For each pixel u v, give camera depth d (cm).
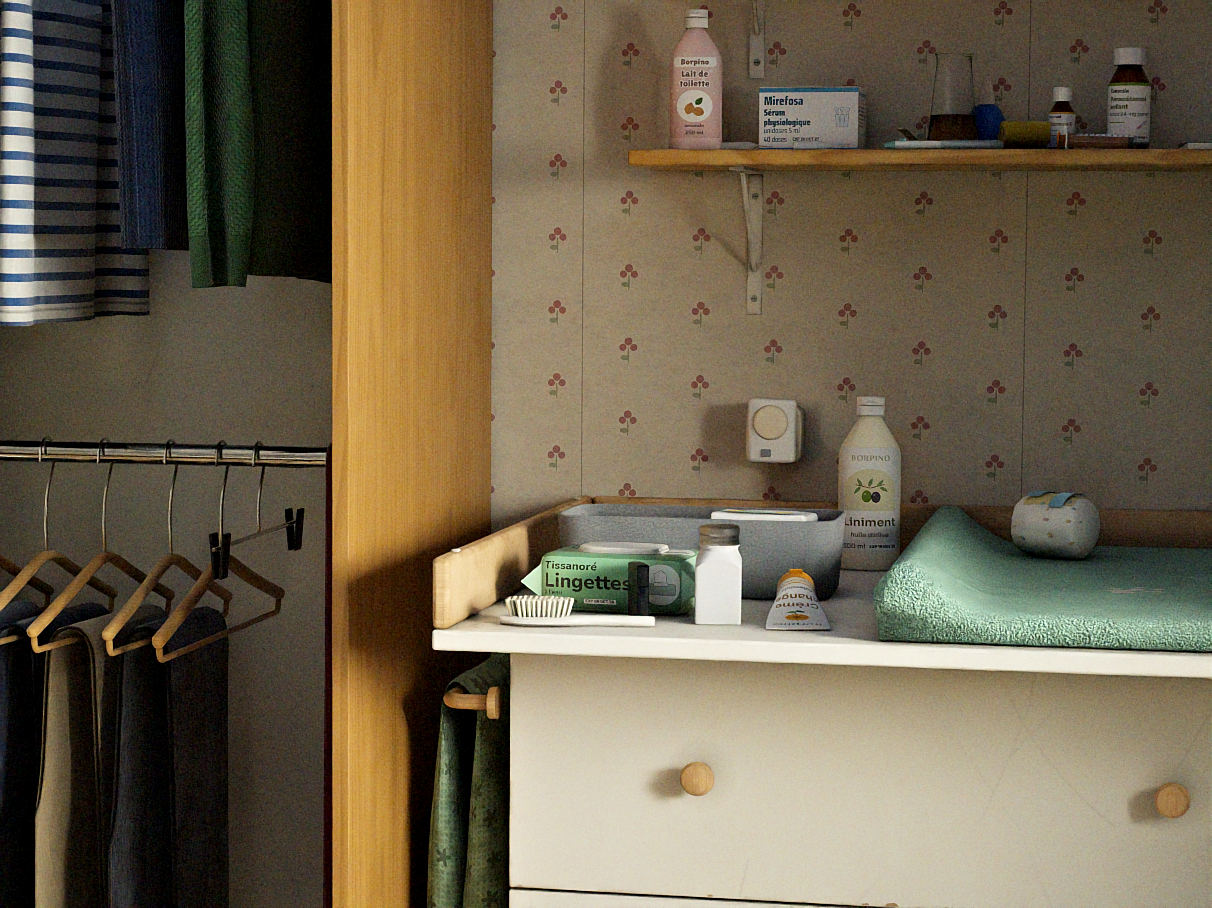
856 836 273.4
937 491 317.3
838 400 318.8
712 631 256.9
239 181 277.6
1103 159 292.1
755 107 318.1
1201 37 307.5
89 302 309.1
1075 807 268.8
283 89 288.8
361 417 270.9
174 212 285.7
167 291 332.4
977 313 314.8
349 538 267.6
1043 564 289.1
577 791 278.8
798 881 274.9
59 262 300.3
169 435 333.7
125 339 333.9
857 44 315.2
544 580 270.7
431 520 299.0
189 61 277.1
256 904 336.0
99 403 335.2
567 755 278.7
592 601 269.2
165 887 312.4
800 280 318.6
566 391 325.2
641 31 320.1
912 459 317.6
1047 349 313.5
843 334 318.1
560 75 322.5
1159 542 309.7
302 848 334.3
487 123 320.7
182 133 287.9
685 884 277.3
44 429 336.9
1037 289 313.2
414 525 291.9
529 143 323.8
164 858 311.9
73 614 313.5
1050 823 269.4
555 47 322.3
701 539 262.2
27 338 336.4
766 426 313.1
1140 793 267.4
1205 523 308.5
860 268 317.1
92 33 305.6
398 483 285.1
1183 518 308.9
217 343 331.6
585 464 325.4
